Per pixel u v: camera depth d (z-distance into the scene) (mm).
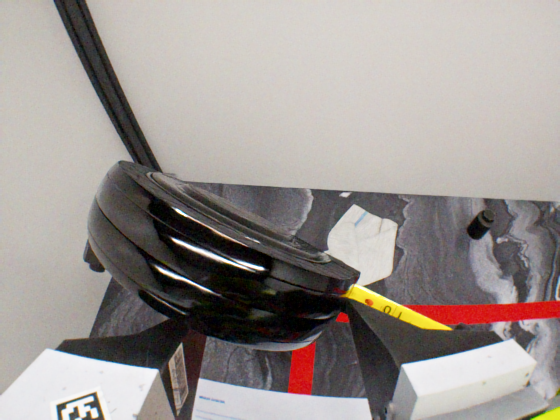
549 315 332
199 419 302
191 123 457
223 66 370
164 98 423
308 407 309
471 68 312
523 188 459
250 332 80
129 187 87
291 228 494
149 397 54
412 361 65
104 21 324
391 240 447
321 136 445
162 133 483
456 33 283
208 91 405
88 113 378
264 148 482
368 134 428
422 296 393
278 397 320
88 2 301
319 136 445
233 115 435
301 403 313
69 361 59
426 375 57
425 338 75
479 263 414
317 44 330
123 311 406
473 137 395
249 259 79
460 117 373
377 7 281
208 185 571
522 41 266
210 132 468
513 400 50
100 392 51
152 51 359
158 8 310
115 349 70
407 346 72
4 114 238
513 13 244
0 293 233
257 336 81
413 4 270
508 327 337
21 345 250
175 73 385
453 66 317
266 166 516
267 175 534
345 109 399
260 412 308
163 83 401
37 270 291
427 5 267
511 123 360
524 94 319
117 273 80
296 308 85
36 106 282
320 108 404
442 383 53
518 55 281
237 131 460
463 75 323
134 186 87
